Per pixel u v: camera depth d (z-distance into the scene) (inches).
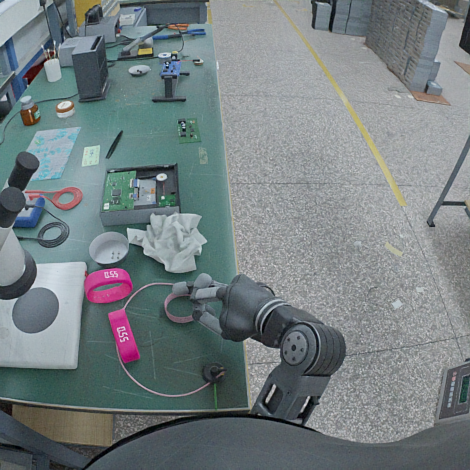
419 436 4.00
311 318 18.45
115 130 40.60
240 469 2.94
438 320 58.52
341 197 78.04
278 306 18.88
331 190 79.35
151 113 43.04
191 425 4.00
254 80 112.70
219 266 28.81
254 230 71.05
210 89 47.36
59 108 41.78
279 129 94.04
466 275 65.06
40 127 41.42
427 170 86.69
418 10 101.69
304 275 64.61
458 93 123.80
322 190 79.21
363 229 72.20
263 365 53.68
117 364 23.25
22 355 22.12
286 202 76.31
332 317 59.21
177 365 23.47
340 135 93.93
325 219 73.58
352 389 50.98
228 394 22.29
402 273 65.26
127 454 3.47
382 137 94.99
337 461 3.07
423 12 98.71
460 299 61.34
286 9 177.78
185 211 32.49
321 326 17.15
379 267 66.09
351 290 62.71
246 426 3.86
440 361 53.31
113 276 24.94
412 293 62.33
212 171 36.09
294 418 17.17
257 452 3.22
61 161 36.76
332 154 88.06
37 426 38.88
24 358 21.99
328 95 108.82
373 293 62.33
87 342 24.13
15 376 21.88
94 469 3.44
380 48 134.17
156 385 22.48
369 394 50.33
